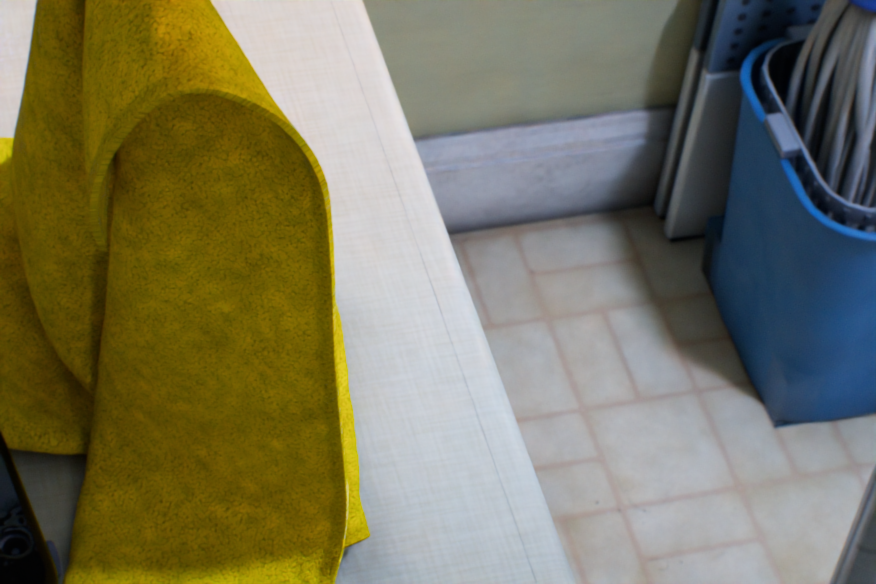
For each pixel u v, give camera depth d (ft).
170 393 1.976
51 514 2.084
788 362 5.972
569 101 6.268
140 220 1.820
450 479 2.153
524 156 6.332
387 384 2.223
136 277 1.869
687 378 6.213
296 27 2.556
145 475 2.072
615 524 5.859
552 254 6.474
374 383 2.222
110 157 1.654
